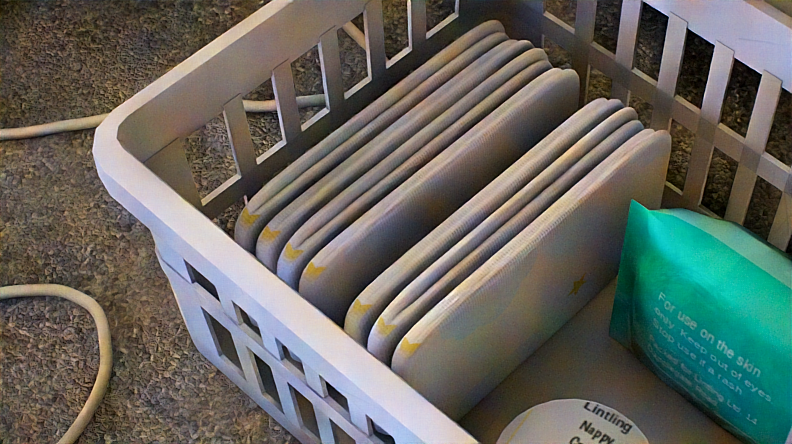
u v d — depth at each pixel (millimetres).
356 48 940
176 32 953
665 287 701
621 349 789
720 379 701
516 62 777
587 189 721
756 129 755
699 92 910
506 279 698
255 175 769
